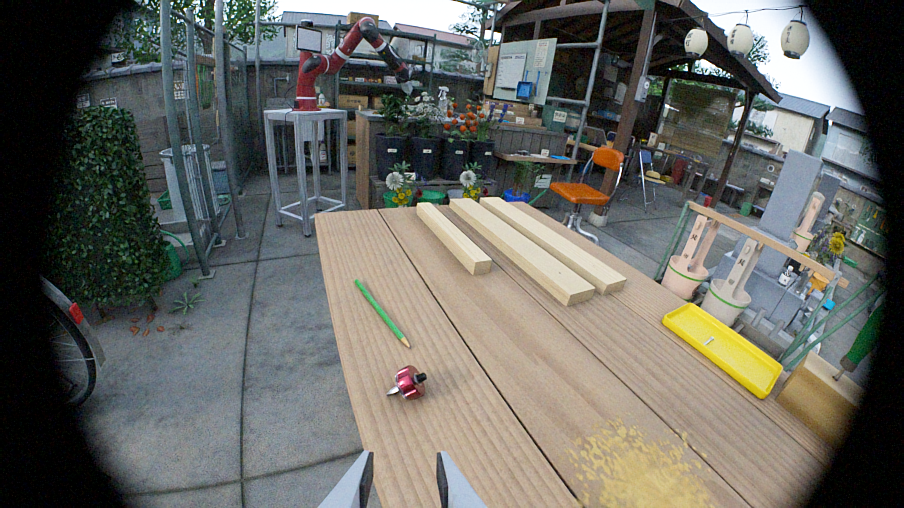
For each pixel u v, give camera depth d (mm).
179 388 947
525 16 3568
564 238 685
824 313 1768
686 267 1489
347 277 488
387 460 248
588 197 2148
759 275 1697
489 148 2446
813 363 302
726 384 360
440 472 117
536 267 548
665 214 4081
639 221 3559
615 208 3905
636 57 2426
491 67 3998
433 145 2229
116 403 794
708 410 321
